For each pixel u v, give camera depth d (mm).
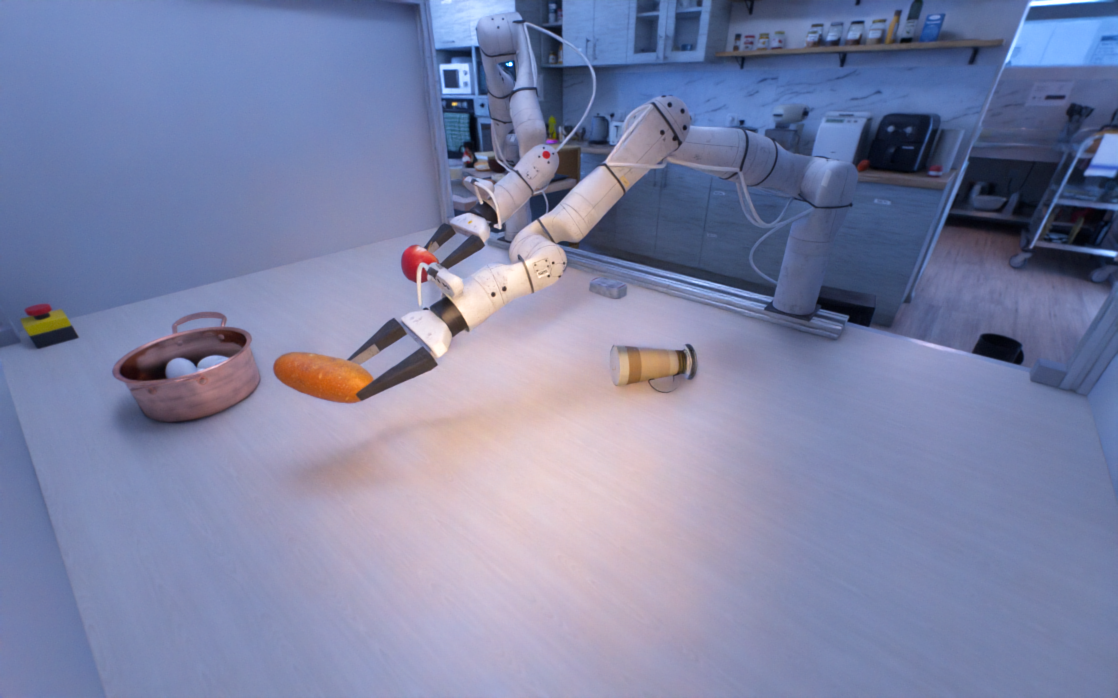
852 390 871
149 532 594
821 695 435
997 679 446
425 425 781
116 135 1105
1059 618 498
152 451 726
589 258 1473
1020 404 832
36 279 1078
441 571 546
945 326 2985
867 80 2980
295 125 1385
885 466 697
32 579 427
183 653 467
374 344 711
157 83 1131
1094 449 729
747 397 851
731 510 625
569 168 3752
